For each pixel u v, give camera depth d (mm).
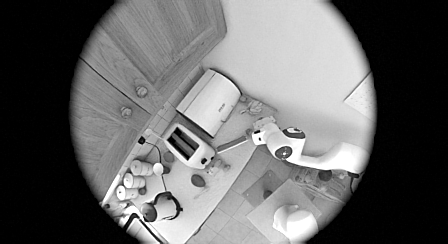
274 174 1496
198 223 676
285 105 791
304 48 408
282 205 640
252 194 1446
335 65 368
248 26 478
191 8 350
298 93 628
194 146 774
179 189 791
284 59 514
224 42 647
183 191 782
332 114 564
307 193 1307
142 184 811
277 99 795
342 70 360
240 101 974
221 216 1398
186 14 350
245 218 1339
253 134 624
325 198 972
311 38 356
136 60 308
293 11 318
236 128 898
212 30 478
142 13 246
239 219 1346
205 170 820
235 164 803
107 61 236
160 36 325
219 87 859
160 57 363
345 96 429
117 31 225
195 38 443
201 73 1052
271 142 528
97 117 270
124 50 266
